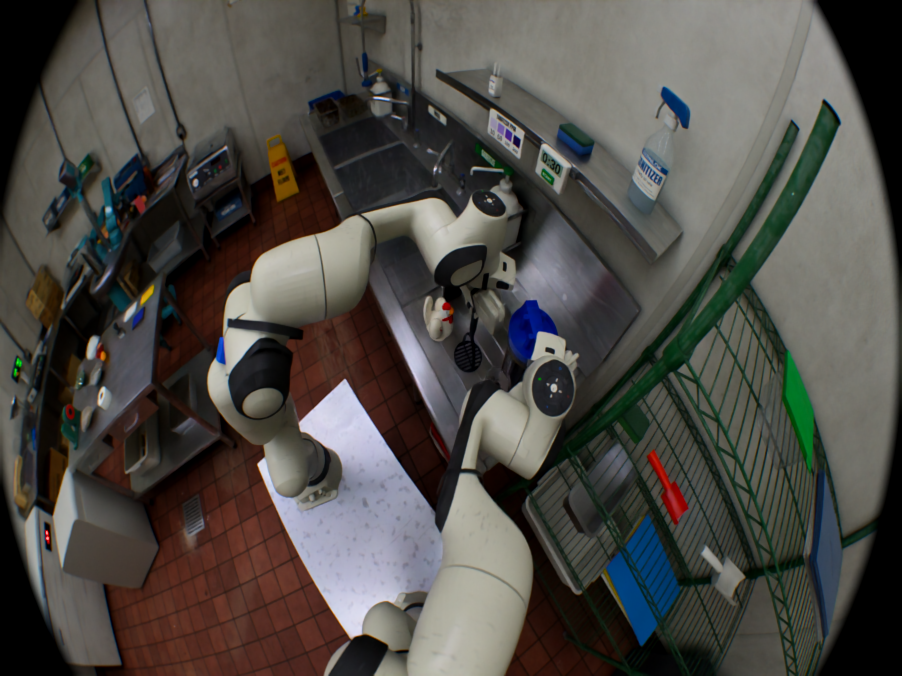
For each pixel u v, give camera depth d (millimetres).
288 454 576
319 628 1175
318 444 790
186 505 1333
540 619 1262
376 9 1411
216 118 1933
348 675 181
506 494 1215
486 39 864
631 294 799
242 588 1188
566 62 649
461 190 1350
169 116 1503
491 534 272
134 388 794
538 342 555
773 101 187
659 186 483
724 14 191
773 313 352
